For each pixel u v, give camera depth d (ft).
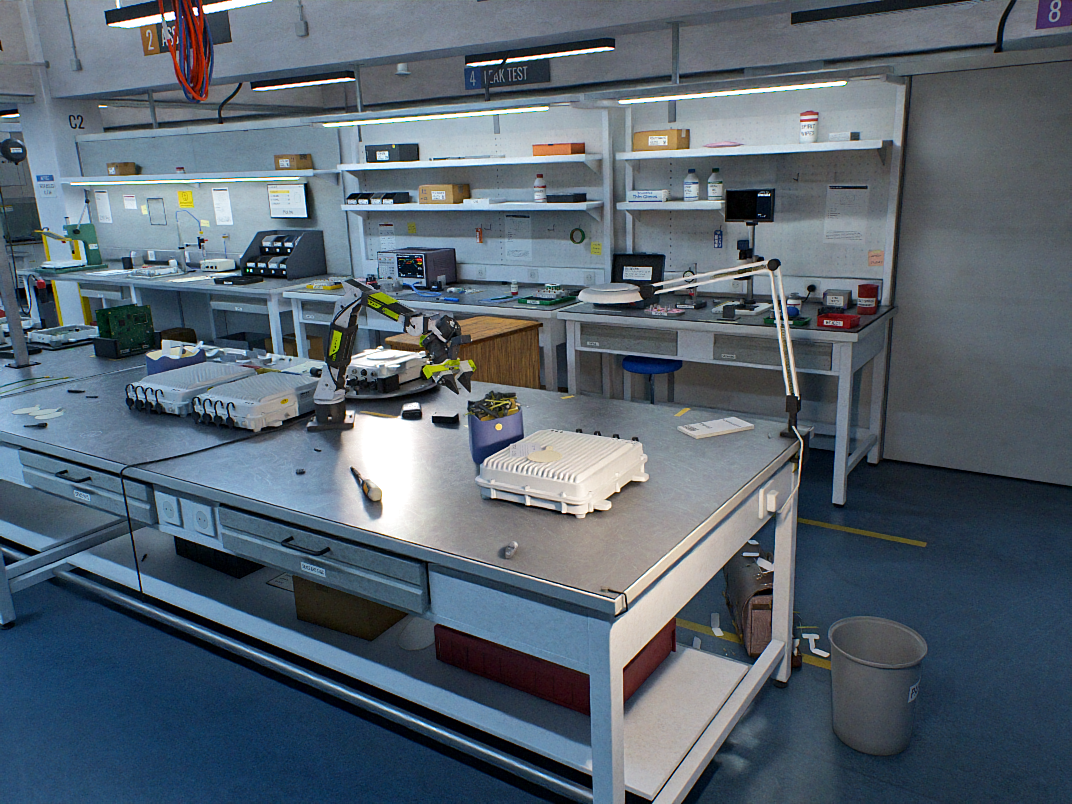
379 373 9.793
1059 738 8.098
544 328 15.628
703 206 15.084
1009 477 14.324
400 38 18.369
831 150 14.392
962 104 13.331
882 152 13.763
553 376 15.820
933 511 13.116
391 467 7.652
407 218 19.907
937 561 11.550
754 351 13.512
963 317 14.036
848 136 13.650
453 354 8.161
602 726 5.644
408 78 32.387
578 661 5.650
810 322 13.273
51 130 26.204
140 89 24.187
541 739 7.358
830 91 14.325
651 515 6.403
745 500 7.280
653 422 8.632
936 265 14.070
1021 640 9.677
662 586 6.052
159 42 22.709
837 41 23.892
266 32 20.507
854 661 7.750
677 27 15.577
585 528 6.225
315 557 6.892
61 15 24.797
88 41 24.405
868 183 14.198
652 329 14.423
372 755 8.202
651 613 5.949
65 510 12.893
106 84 24.440
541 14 16.393
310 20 19.651
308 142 21.154
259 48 20.765
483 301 16.440
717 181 15.202
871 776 7.684
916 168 13.891
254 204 22.808
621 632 5.553
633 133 16.247
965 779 7.617
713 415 8.781
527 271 18.240
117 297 23.156
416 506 6.754
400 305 8.444
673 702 7.780
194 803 7.701
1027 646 9.560
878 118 13.884
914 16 22.737
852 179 14.319
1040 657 9.352
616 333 14.903
